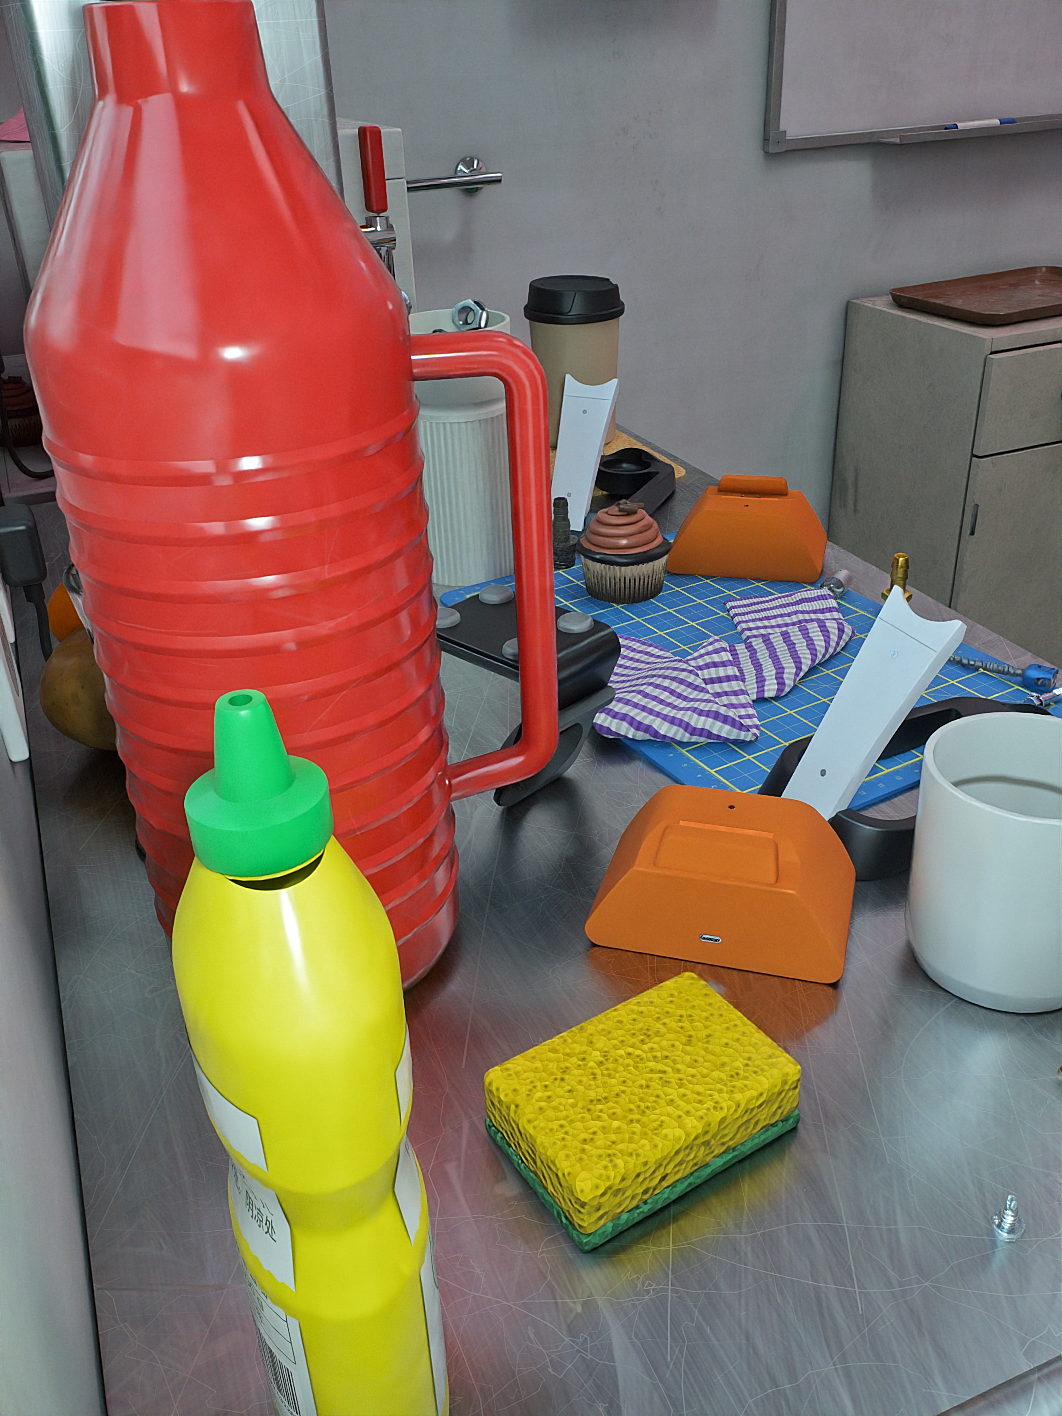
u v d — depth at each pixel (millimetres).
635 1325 380
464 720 713
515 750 516
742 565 859
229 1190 322
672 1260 399
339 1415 312
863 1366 366
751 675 726
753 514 846
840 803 573
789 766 604
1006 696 708
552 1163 401
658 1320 381
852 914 547
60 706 655
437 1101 461
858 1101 454
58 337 375
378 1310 295
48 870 600
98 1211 425
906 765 647
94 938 553
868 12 1868
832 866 533
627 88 1788
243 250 367
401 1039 279
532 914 556
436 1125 451
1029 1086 457
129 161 365
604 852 595
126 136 365
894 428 2045
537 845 602
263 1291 305
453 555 875
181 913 278
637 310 1946
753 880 498
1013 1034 480
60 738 713
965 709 660
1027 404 1868
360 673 431
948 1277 390
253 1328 384
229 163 367
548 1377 367
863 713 570
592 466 934
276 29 725
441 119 1706
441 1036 491
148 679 425
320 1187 271
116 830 628
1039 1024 485
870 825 563
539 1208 418
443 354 428
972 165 2069
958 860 468
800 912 495
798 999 501
